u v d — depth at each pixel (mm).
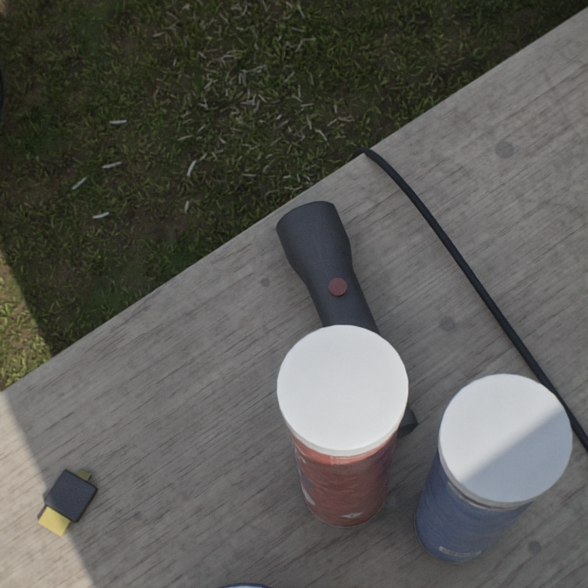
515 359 733
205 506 709
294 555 696
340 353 493
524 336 738
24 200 1748
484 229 766
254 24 1839
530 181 776
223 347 745
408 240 765
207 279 763
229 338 747
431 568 689
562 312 742
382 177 783
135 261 1703
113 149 1771
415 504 703
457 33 1815
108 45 1839
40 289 1693
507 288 750
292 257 733
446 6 1834
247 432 725
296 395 487
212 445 723
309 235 726
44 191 1751
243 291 758
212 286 761
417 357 737
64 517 706
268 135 1766
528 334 738
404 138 792
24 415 735
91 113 1796
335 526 698
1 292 1696
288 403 486
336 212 743
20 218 1735
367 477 559
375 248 765
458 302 748
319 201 738
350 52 1809
